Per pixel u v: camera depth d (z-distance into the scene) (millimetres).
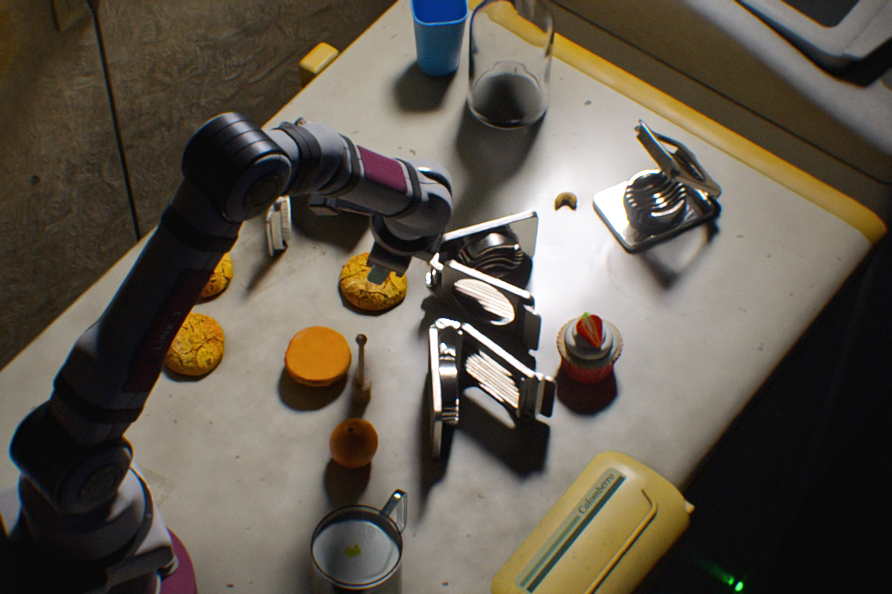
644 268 2247
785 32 2391
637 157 2338
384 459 2099
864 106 2373
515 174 2320
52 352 2170
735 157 2340
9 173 2203
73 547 1786
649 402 2146
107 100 2289
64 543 1782
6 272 2300
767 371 2186
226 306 2208
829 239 2276
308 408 2133
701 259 2256
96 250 2439
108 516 1774
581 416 2134
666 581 2318
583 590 2011
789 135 2443
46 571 1801
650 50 2497
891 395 3231
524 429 2123
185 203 1640
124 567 1823
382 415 2129
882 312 2729
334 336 2160
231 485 2078
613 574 2024
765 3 2398
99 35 2165
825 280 2249
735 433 2192
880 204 2427
